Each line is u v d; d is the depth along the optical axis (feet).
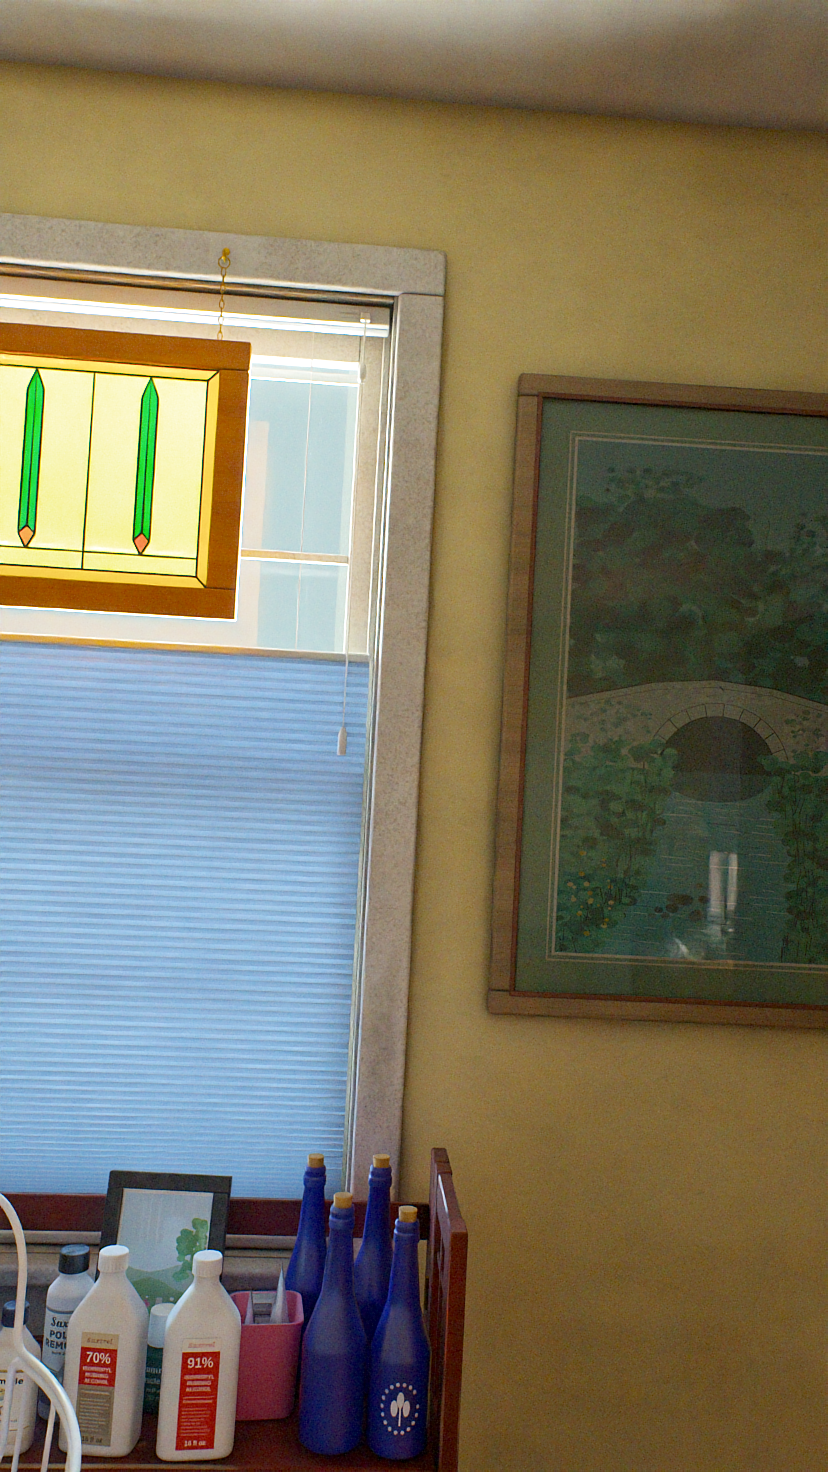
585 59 5.065
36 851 5.175
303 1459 3.923
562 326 5.386
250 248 5.254
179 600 5.074
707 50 4.973
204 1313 3.924
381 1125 5.068
